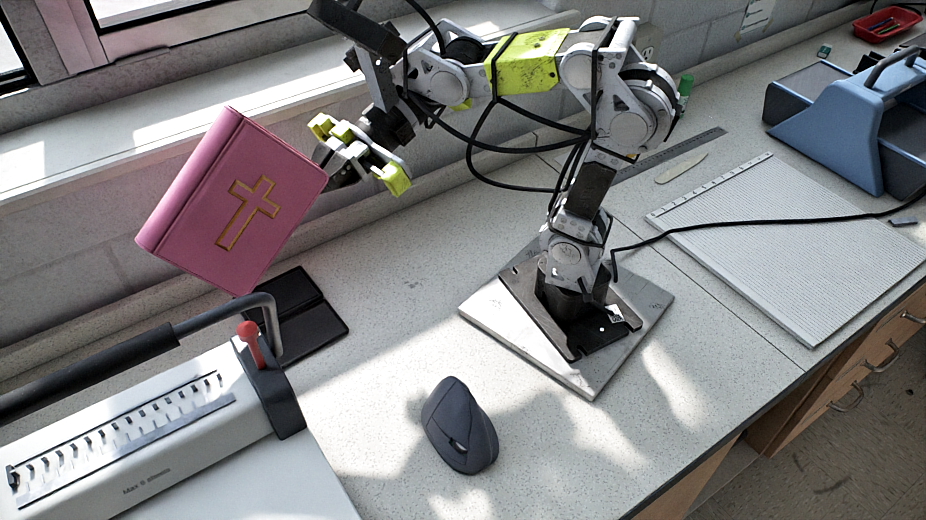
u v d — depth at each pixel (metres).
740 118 1.243
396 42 0.600
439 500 0.701
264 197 0.654
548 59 0.612
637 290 0.906
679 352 0.845
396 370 0.822
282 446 0.691
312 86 0.853
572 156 0.753
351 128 0.714
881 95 1.030
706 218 1.023
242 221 0.653
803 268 0.946
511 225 1.017
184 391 0.683
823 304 0.897
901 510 1.553
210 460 0.666
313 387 0.802
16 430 0.753
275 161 0.648
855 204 1.063
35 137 0.768
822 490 1.592
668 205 1.039
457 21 0.993
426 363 0.830
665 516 1.071
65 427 0.650
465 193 1.072
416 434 0.758
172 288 0.868
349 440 0.751
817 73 1.219
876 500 1.572
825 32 1.516
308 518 0.636
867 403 1.772
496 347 0.849
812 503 1.568
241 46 0.885
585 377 0.802
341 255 0.967
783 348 0.850
